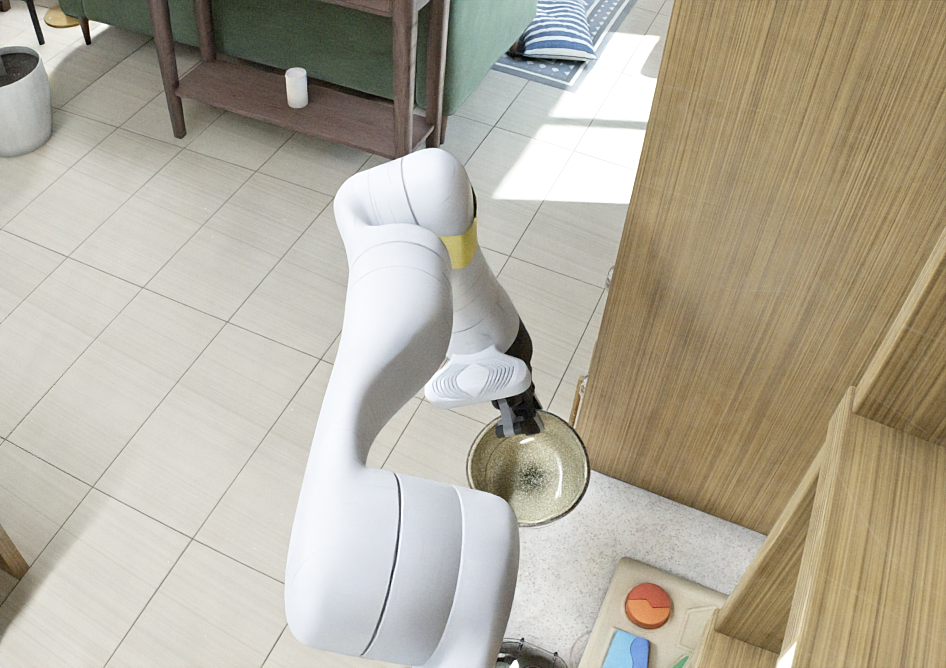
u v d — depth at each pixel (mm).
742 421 970
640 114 3318
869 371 260
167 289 2547
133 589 1917
